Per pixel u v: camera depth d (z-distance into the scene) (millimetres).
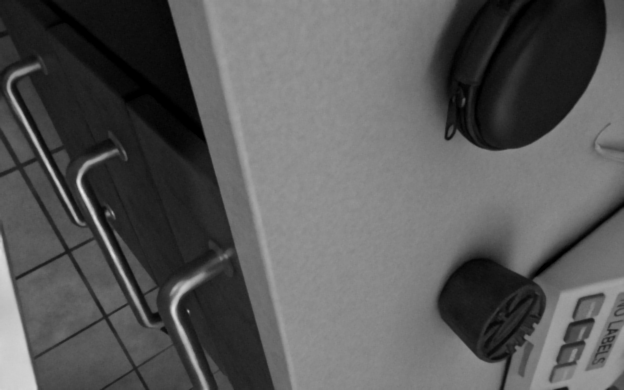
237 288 400
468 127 233
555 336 449
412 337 359
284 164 209
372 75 213
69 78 546
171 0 176
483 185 312
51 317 1120
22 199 957
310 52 189
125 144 478
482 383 504
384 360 351
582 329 441
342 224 250
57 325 1139
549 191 373
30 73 638
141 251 744
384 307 315
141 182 503
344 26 192
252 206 211
